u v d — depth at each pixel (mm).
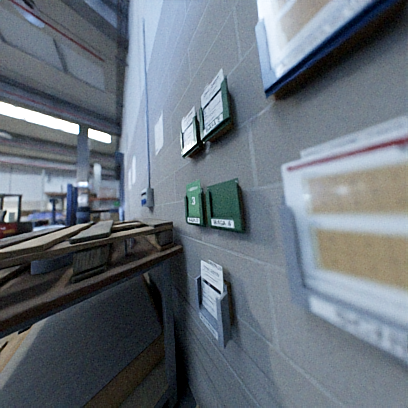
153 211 1003
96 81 3921
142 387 448
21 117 5058
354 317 118
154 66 952
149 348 498
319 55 160
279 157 231
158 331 560
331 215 145
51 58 3264
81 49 3077
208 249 410
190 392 505
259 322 265
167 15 713
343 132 166
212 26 387
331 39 149
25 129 5639
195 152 450
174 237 647
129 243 648
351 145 138
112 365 449
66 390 394
